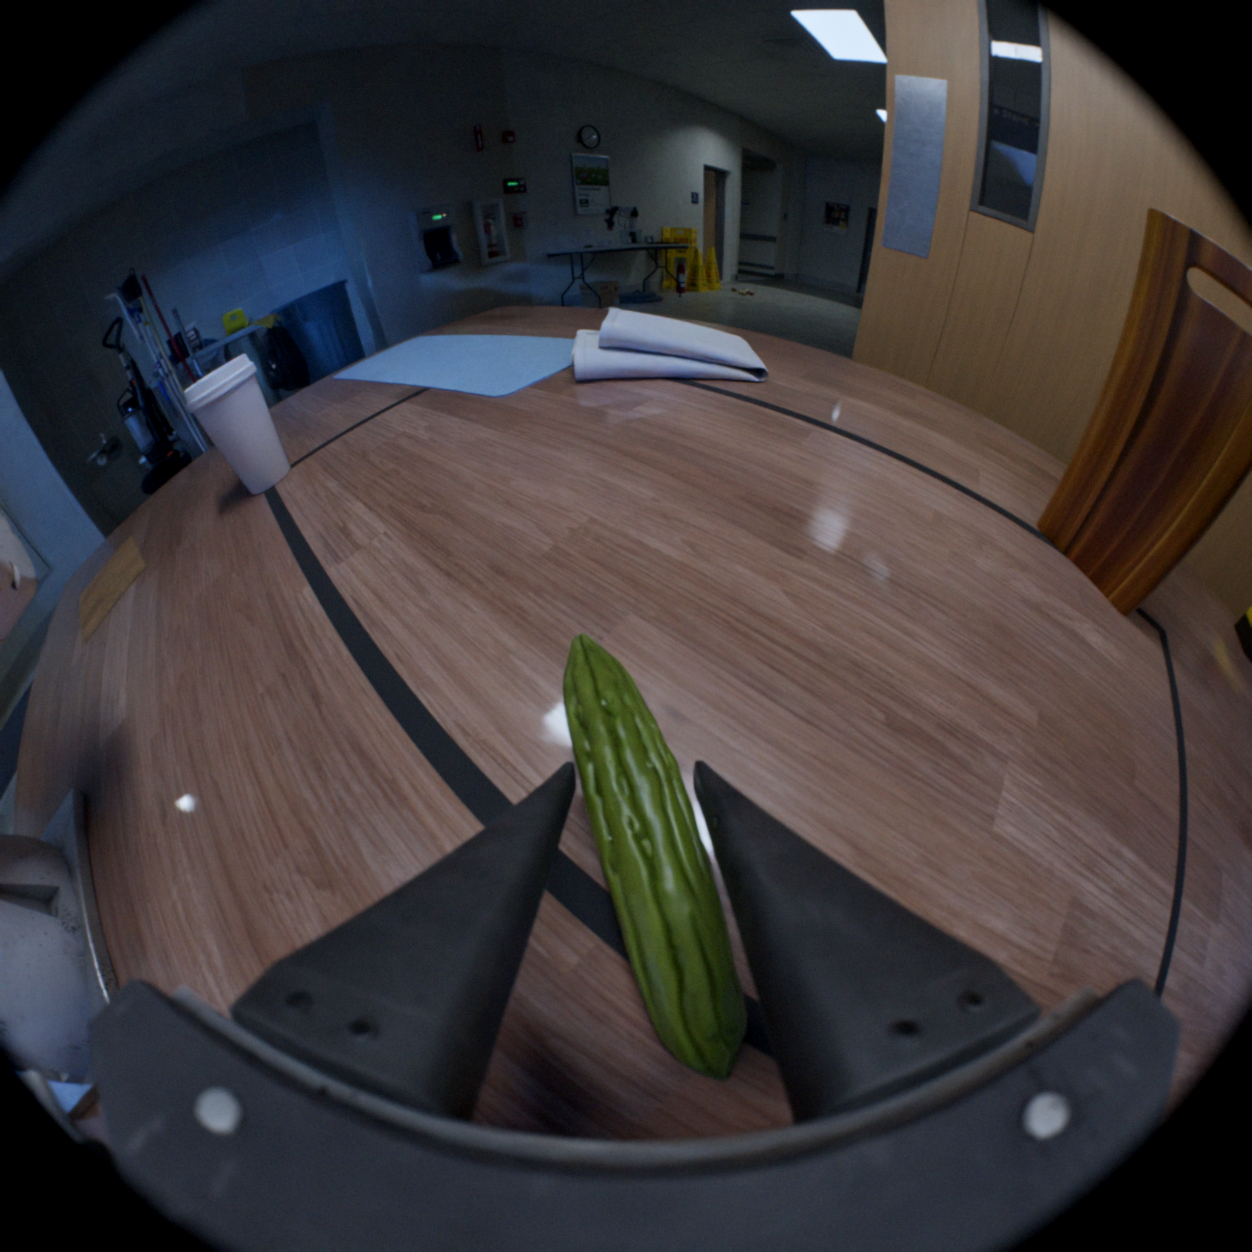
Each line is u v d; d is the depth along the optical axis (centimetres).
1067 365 35.4
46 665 22.4
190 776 16.0
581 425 36.4
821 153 445.9
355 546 27.6
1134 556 16.4
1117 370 12.1
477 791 16.4
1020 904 10.1
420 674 20.3
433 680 20.1
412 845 14.9
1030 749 14.6
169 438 164.3
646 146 306.9
